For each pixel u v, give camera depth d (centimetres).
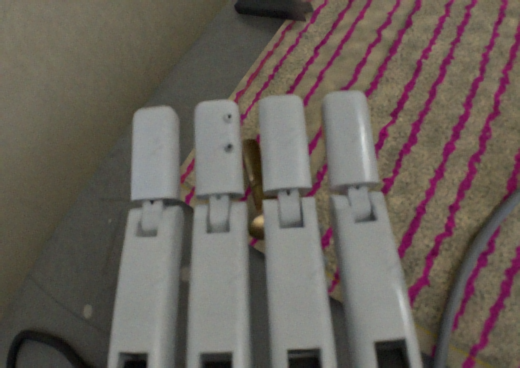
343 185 9.5
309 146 17.2
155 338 7.5
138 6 26.9
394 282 7.8
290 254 8.4
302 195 16.2
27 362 19.0
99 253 20.3
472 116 14.4
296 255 8.4
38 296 21.0
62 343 17.9
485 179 13.1
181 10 30.2
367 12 19.8
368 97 17.1
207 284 8.1
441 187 13.8
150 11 27.9
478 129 14.1
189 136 21.5
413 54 17.1
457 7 17.3
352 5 20.5
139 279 8.3
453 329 11.3
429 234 13.2
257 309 15.1
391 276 7.9
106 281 19.2
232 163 9.6
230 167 9.5
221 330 7.5
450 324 11.1
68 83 25.1
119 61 27.8
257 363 14.0
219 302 7.9
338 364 12.7
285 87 19.6
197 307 7.9
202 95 22.7
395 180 14.7
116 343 7.5
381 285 7.8
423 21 17.8
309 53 20.1
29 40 21.4
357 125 9.6
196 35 32.8
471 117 14.4
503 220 12.1
